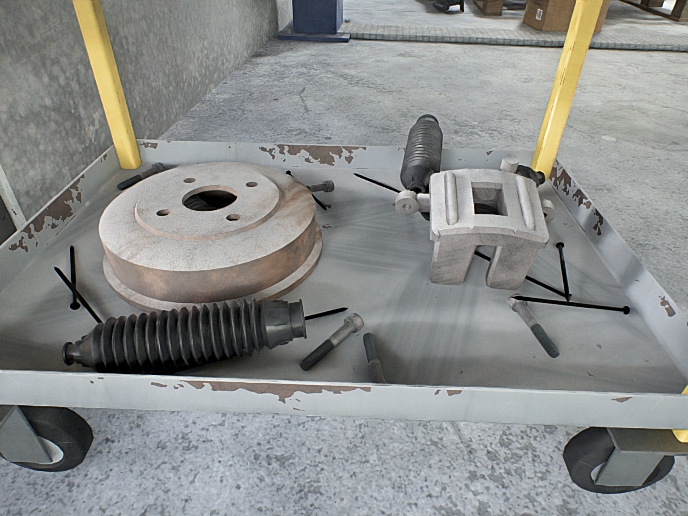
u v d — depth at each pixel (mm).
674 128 1260
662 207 905
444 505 436
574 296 462
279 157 684
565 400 327
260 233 440
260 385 328
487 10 2725
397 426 503
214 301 428
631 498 444
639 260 453
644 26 2529
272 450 478
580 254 521
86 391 338
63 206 546
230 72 1620
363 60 1811
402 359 392
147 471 458
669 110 1382
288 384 327
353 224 564
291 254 452
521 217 420
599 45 2042
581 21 546
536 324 414
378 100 1412
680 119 1320
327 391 330
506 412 338
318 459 471
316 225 543
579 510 434
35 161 746
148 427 497
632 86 1582
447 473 461
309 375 377
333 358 392
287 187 516
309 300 451
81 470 457
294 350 398
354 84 1545
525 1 3258
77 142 844
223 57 1542
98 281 469
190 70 1297
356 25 2256
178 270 404
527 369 386
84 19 561
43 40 744
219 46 1500
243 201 481
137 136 1046
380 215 583
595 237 534
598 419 339
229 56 1598
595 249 529
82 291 456
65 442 419
